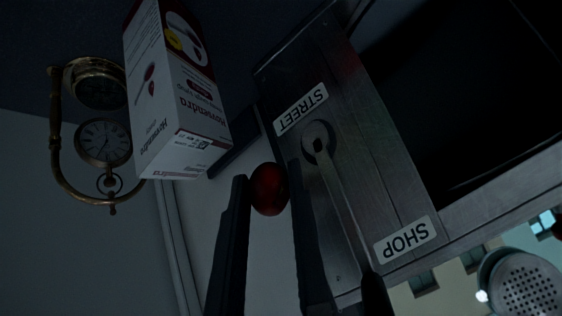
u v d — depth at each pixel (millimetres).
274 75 258
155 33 119
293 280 305
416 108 453
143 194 392
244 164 362
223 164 365
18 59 122
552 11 198
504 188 147
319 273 86
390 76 488
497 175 152
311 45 238
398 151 188
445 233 165
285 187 142
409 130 464
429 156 439
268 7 208
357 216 201
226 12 189
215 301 89
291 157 239
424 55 418
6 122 227
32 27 114
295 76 245
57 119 130
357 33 279
